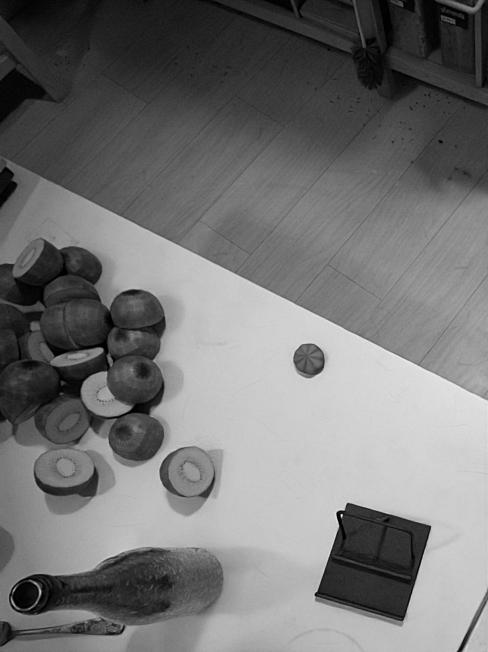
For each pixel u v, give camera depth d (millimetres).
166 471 647
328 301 1650
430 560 678
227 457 706
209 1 1903
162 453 706
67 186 1733
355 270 1674
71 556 676
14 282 706
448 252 1690
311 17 1658
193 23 1881
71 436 695
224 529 685
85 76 1828
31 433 711
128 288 758
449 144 1778
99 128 1782
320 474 701
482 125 1795
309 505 692
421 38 1582
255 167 1753
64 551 678
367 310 1644
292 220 1711
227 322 748
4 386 641
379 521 614
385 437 713
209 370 732
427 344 1621
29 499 692
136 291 712
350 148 1772
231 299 756
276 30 1876
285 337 744
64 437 688
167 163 1754
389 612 660
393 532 682
